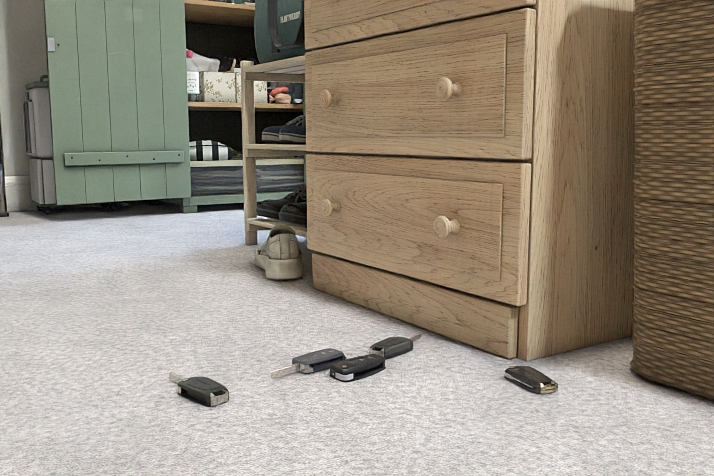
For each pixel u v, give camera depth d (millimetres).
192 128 3165
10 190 2815
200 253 1808
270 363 937
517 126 893
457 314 1026
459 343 1024
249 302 1278
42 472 632
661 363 840
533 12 869
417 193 1073
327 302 1277
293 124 1854
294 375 890
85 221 2488
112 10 2438
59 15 2338
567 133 926
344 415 762
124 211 2811
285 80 1916
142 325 1125
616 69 963
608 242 1000
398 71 1086
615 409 775
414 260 1093
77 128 2417
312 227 1364
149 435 712
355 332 1083
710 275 775
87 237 2097
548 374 890
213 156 2823
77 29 2377
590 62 933
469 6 948
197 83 2736
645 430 719
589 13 920
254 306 1248
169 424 739
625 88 978
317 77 1293
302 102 3206
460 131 979
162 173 2618
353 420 749
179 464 649
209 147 2820
